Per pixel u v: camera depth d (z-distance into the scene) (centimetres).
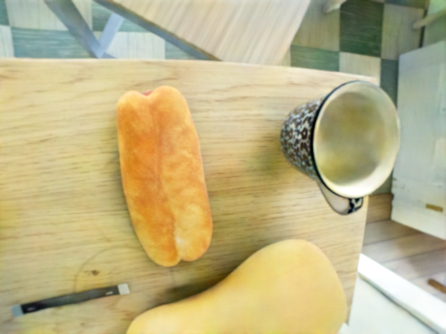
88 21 92.3
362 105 19.5
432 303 49.6
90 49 72.7
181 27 36.0
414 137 128.5
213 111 22.9
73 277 22.1
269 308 18.2
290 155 21.0
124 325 24.2
